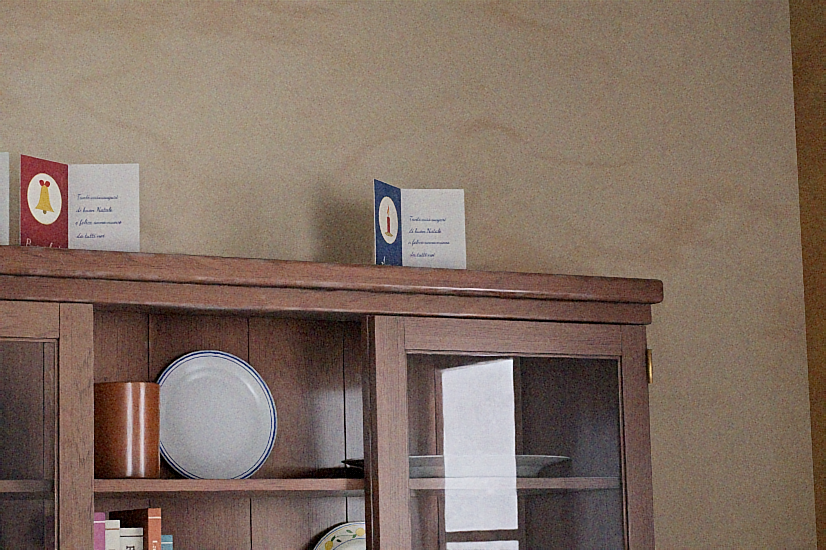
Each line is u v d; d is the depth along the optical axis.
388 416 2.785
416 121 3.253
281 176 3.125
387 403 2.787
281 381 3.066
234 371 3.015
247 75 3.119
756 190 3.565
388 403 2.788
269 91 3.134
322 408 3.093
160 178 3.028
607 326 2.978
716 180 3.526
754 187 3.564
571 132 3.393
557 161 3.372
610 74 3.447
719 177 3.530
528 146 3.349
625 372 2.982
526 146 3.347
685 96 3.518
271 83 3.137
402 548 2.769
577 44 3.423
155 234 3.012
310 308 2.747
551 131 3.374
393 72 3.244
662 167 3.474
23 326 2.555
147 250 3.003
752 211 3.555
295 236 3.123
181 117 3.057
